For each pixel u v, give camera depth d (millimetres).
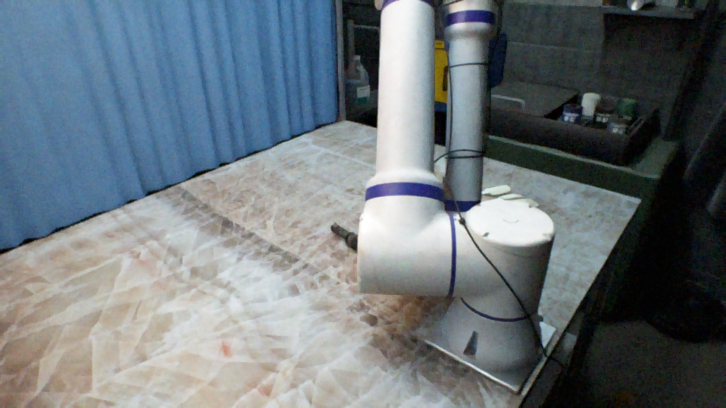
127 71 1395
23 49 1185
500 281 805
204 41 1566
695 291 2288
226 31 1609
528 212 853
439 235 816
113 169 1445
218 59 1616
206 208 1476
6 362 934
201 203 1505
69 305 1082
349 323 1018
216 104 1675
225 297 1099
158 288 1132
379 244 815
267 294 1107
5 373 910
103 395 862
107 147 1412
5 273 1192
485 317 858
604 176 1947
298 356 938
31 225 1317
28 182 1275
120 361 933
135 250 1275
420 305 1066
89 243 1309
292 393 861
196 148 1679
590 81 2357
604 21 2090
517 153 2164
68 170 1357
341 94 2133
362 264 815
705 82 2053
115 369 915
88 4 1254
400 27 937
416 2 948
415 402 841
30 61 1204
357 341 972
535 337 913
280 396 855
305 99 2010
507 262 786
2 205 1250
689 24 2011
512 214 847
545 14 2373
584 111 2233
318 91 2078
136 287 1136
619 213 1416
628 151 1899
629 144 1864
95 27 1284
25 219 1307
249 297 1098
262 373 902
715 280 2335
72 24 1247
